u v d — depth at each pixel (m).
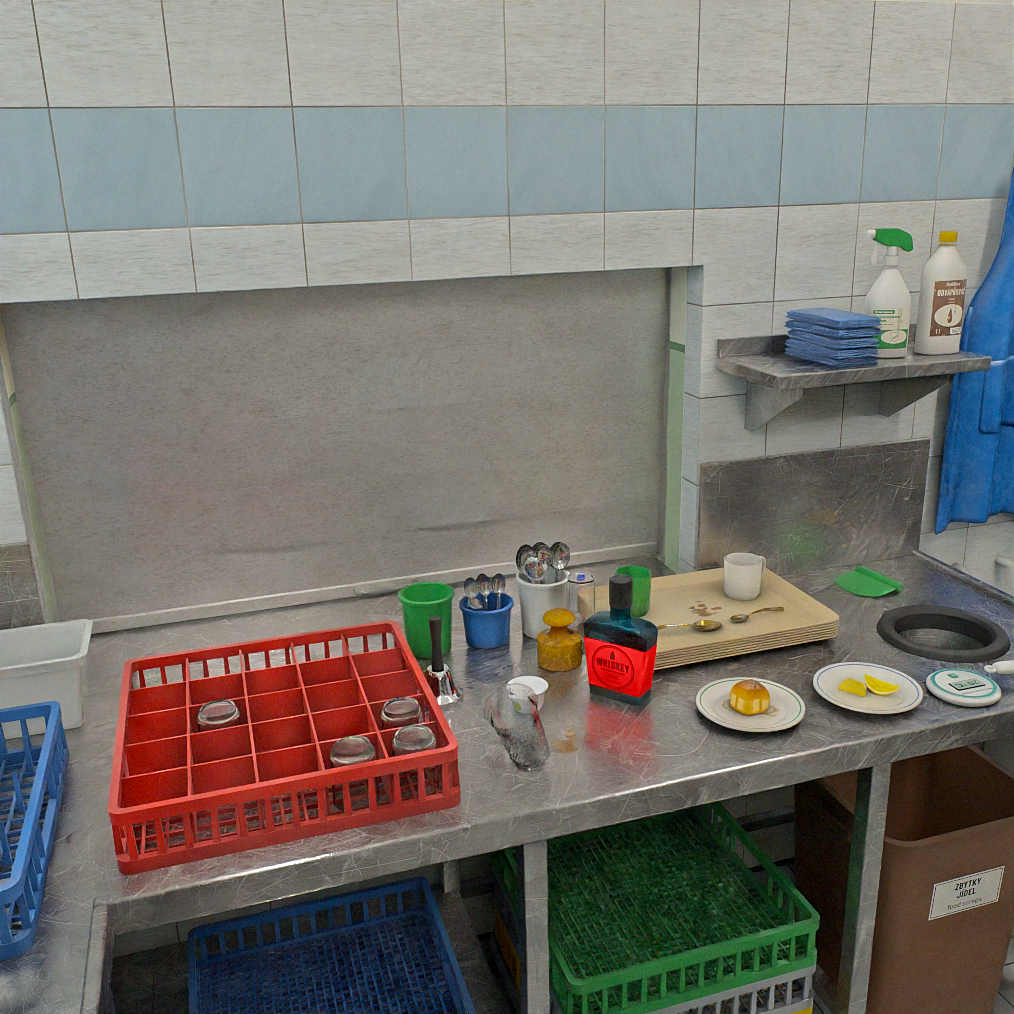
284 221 1.856
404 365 2.178
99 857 1.438
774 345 2.233
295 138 1.821
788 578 2.366
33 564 1.859
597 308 2.267
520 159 1.955
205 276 1.841
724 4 1.990
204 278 1.842
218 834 1.425
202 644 2.103
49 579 2.054
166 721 1.662
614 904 2.033
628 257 2.081
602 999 1.743
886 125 2.175
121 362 2.001
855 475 2.362
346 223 1.891
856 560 2.436
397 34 1.823
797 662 1.958
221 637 2.134
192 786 1.489
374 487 2.254
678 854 2.178
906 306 2.103
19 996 1.192
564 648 1.928
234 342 2.048
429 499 2.302
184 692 1.756
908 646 1.986
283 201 1.845
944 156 2.240
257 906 2.257
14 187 1.708
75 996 1.190
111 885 1.379
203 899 1.367
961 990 2.109
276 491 2.188
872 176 2.200
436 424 2.247
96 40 1.682
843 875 2.093
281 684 1.808
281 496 2.195
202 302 2.007
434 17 1.833
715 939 1.938
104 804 1.562
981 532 2.592
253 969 2.065
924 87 2.176
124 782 1.469
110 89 1.709
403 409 2.214
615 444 2.398
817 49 2.076
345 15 1.787
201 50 1.734
